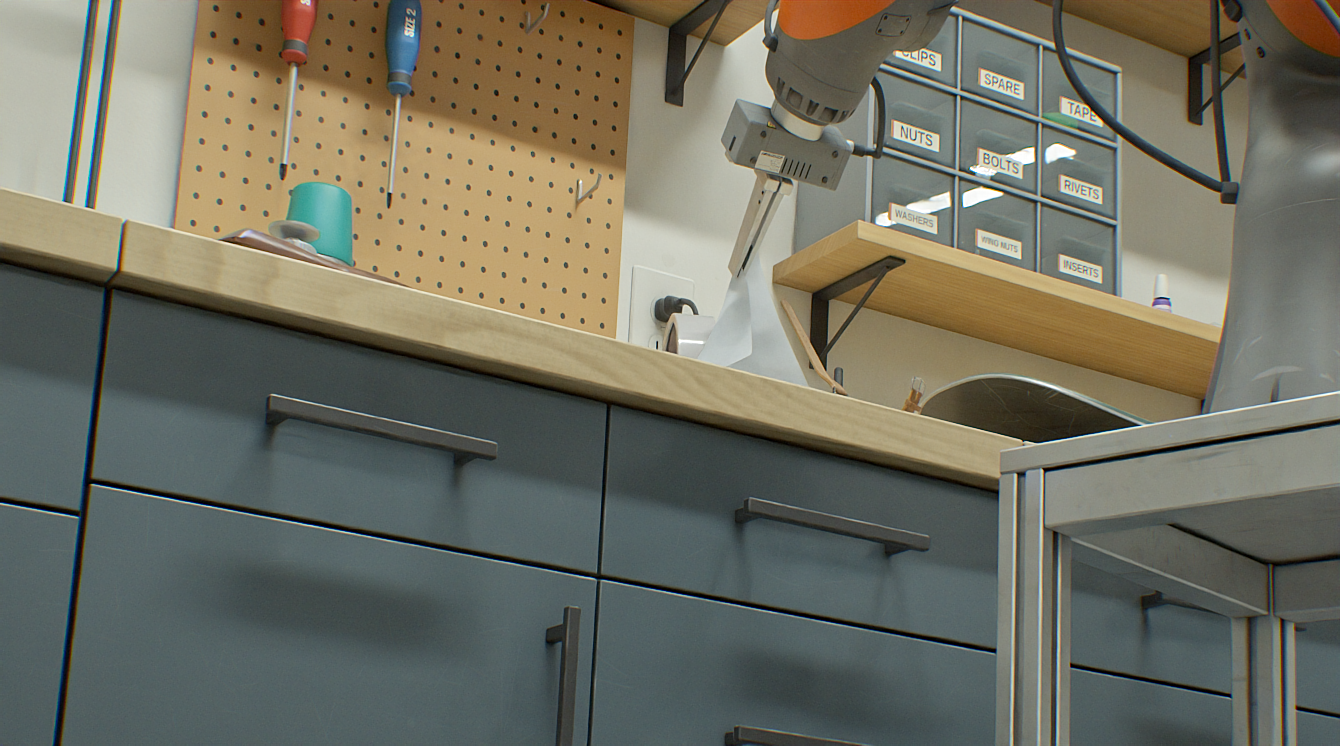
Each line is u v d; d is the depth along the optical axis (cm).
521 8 245.1
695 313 242.3
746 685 183.0
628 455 181.0
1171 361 276.8
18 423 155.6
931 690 192.7
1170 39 296.6
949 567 196.1
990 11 284.6
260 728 160.8
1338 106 166.4
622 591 178.5
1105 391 283.3
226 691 160.0
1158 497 149.9
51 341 157.9
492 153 239.9
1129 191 291.7
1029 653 154.8
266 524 163.8
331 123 230.5
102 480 158.1
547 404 177.9
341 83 231.9
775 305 258.7
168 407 161.5
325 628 164.8
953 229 253.8
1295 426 143.5
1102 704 202.5
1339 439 141.0
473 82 240.2
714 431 185.8
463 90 239.4
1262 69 171.2
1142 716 204.7
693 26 255.7
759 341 215.9
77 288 159.6
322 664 164.1
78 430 157.8
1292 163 160.5
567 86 246.4
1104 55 293.8
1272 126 167.3
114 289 161.0
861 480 192.8
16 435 155.4
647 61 255.5
